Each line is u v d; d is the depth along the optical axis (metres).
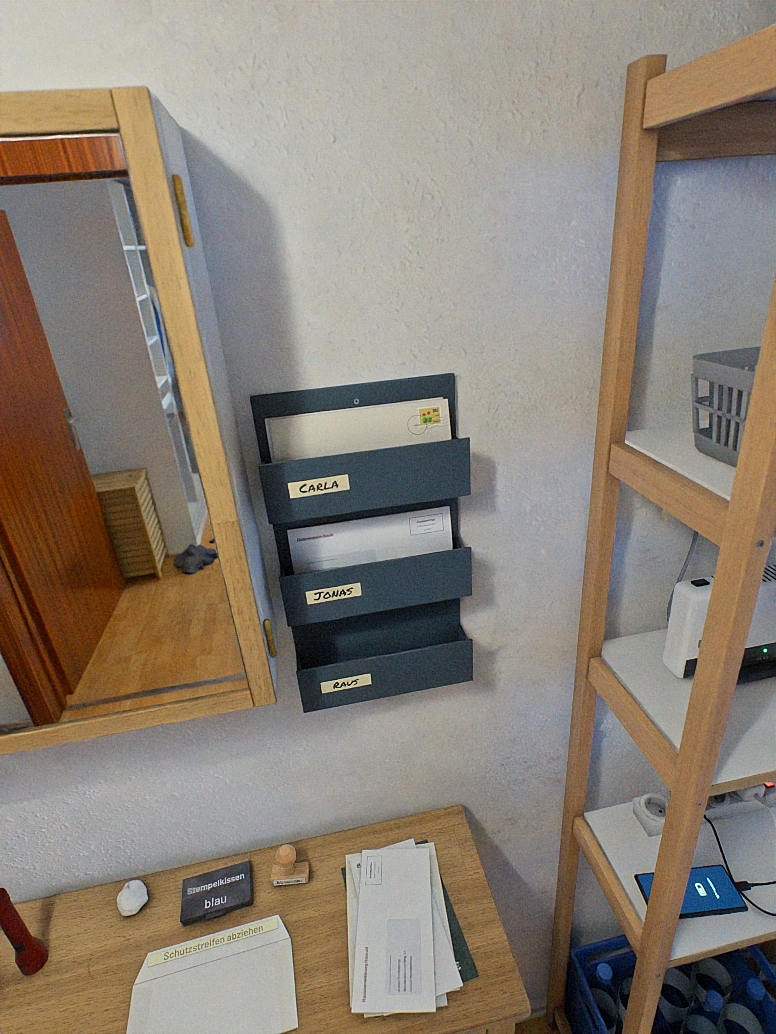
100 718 0.641
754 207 0.700
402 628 0.853
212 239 0.605
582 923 1.308
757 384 0.486
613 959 1.323
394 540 0.777
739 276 0.733
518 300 0.693
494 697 0.960
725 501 0.565
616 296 0.670
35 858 0.916
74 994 0.798
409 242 0.643
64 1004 0.788
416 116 0.594
